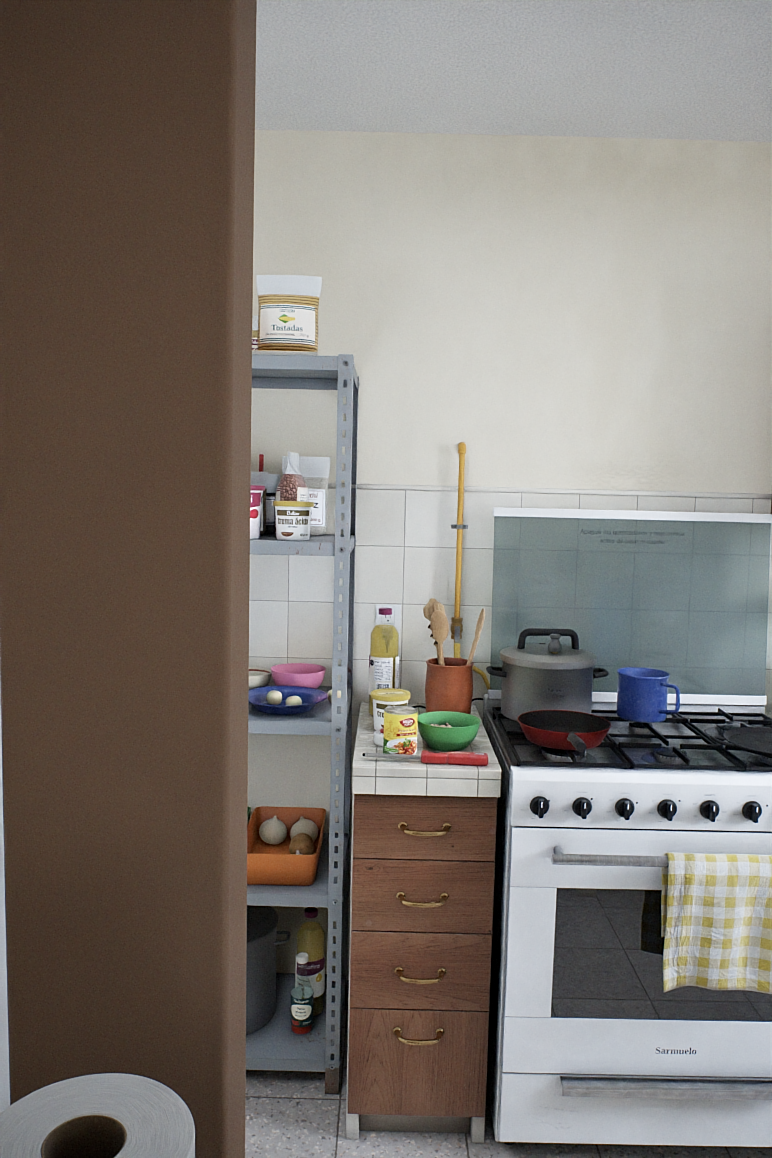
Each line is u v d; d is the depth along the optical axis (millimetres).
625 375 2412
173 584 752
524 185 2369
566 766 1895
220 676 759
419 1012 1976
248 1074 2249
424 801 1932
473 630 2479
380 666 2310
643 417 2422
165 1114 474
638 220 2374
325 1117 2099
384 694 2194
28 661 759
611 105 2162
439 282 2394
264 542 2061
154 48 713
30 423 741
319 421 2430
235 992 834
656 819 1871
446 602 2473
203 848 773
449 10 1752
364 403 2425
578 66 1969
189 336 733
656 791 1866
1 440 743
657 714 2194
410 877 1948
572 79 2032
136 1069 792
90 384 738
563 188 2369
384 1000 1974
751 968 1833
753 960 1832
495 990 2053
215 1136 798
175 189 723
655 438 2427
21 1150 444
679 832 1874
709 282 2388
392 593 2472
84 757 767
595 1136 1942
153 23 711
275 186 2375
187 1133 460
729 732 2086
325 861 2332
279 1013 2367
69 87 716
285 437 2435
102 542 749
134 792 769
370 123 2306
